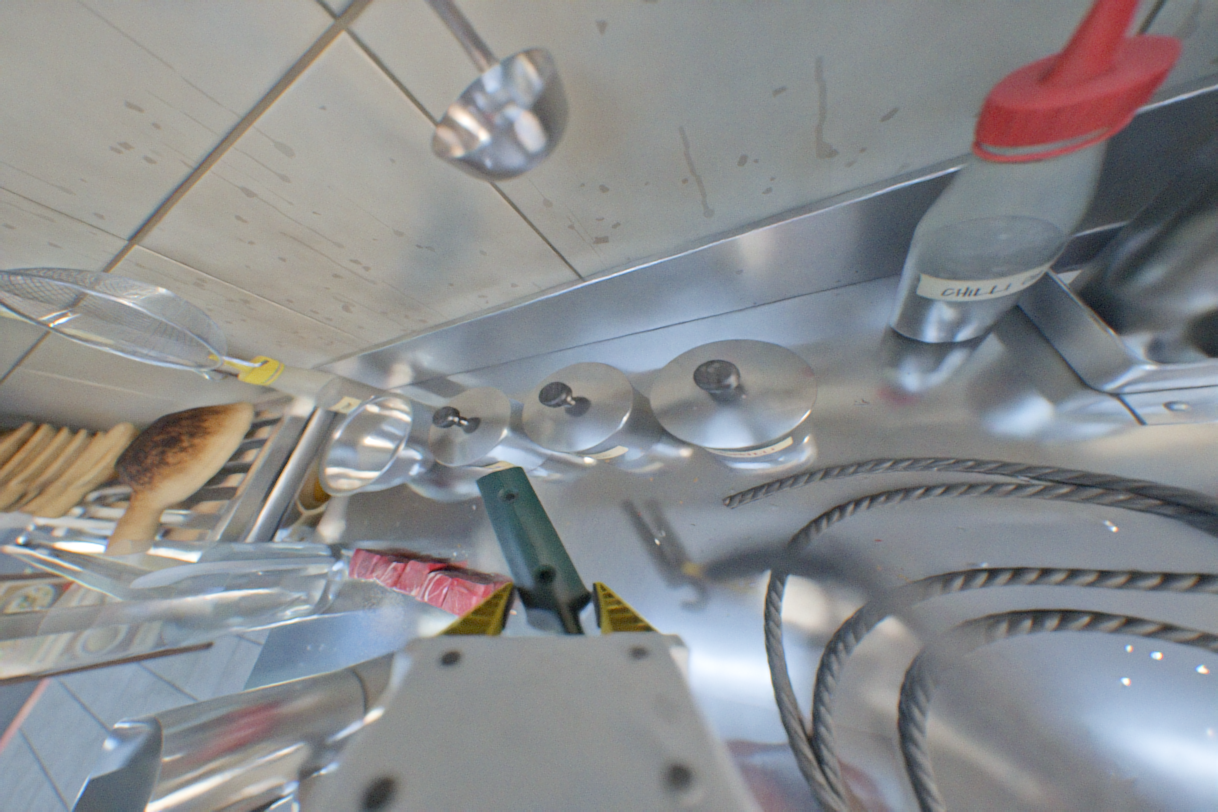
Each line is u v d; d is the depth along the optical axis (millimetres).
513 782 64
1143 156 190
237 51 172
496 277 324
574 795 62
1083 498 174
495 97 155
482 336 397
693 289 308
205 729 231
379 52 170
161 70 180
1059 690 153
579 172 225
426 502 394
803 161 214
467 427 303
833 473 225
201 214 266
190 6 157
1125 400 188
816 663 191
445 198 246
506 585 182
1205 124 175
